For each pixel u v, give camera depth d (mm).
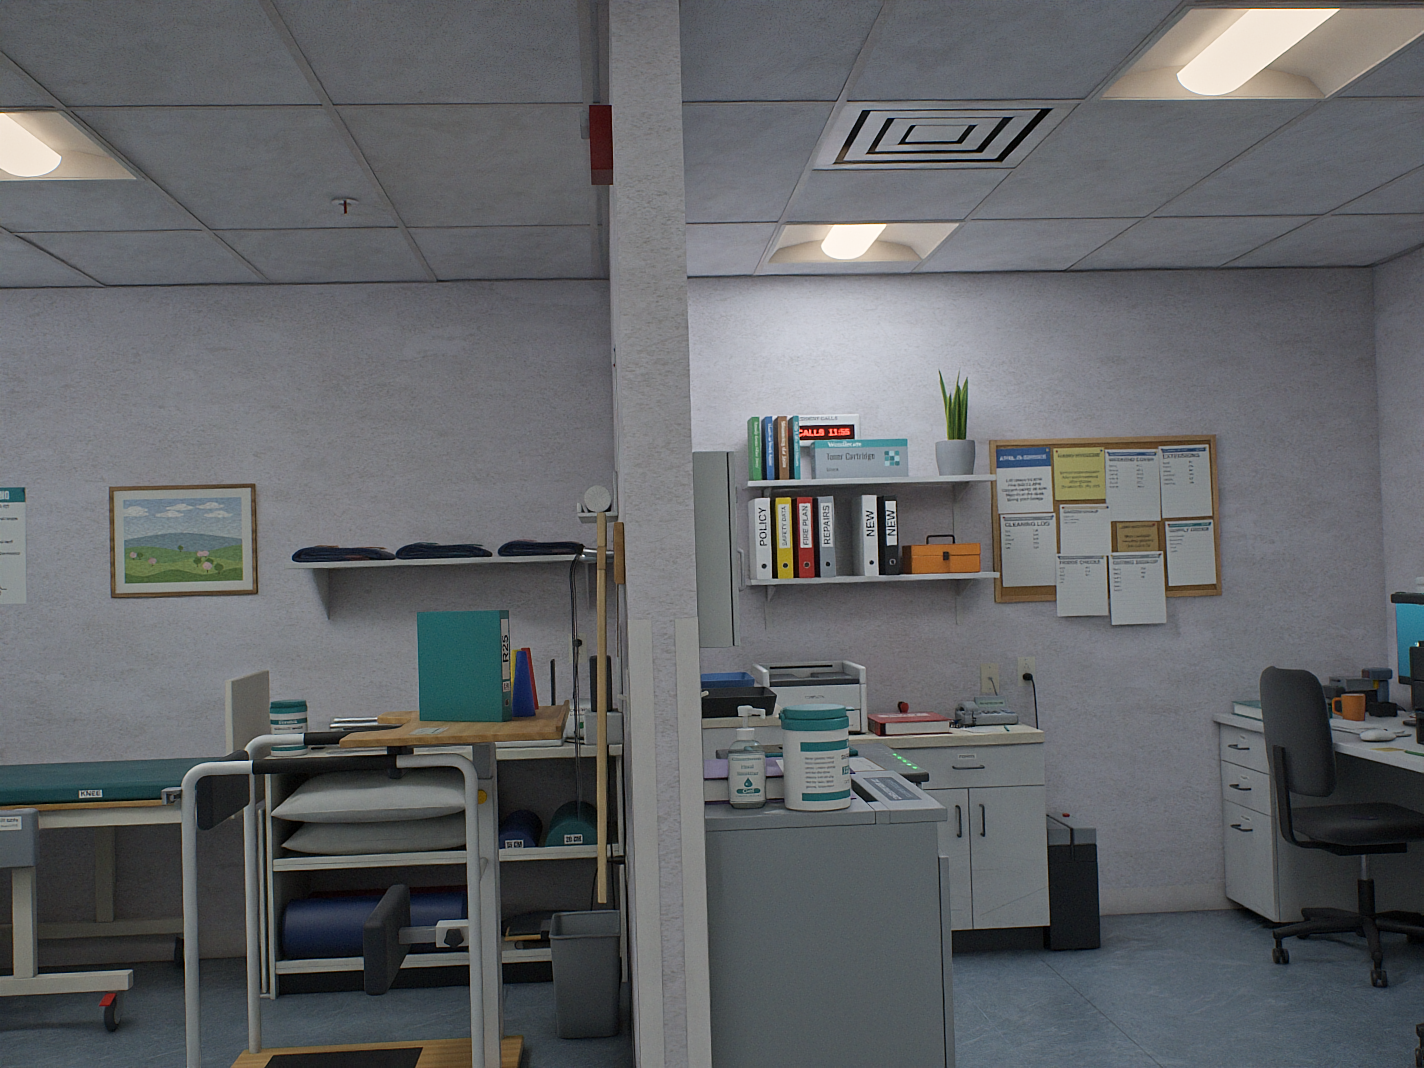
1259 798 5329
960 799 5072
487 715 3867
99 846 5265
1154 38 3132
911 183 4298
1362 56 3369
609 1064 4088
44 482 5386
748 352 5583
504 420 5511
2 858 4483
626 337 2542
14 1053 4345
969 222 4818
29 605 5371
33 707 5363
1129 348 5689
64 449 5394
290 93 3338
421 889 5310
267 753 5178
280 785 4982
